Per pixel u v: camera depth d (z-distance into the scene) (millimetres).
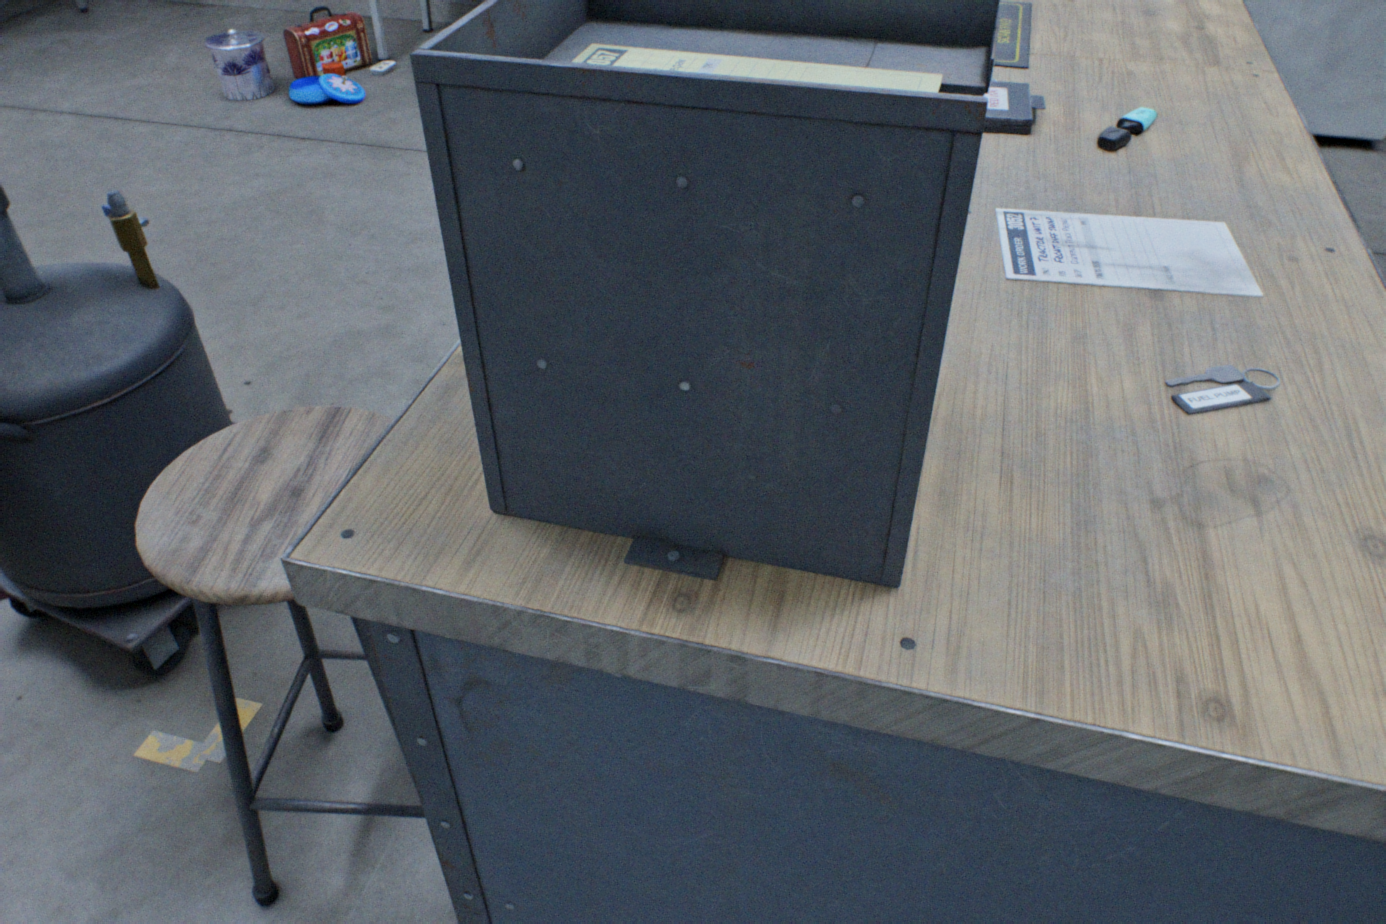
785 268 506
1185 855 622
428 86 496
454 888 932
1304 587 620
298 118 3786
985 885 701
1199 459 715
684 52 623
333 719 1666
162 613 1702
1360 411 755
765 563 639
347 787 1602
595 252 530
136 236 1558
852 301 507
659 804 750
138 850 1524
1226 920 652
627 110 477
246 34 3915
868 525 596
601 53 623
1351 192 3199
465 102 497
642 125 480
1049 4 1555
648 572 636
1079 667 575
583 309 555
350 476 711
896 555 602
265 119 3782
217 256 2962
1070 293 892
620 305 547
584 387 589
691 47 637
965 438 736
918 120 442
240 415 2362
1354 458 713
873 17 639
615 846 807
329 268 2898
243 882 1483
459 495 694
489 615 625
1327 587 619
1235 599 613
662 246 517
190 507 1130
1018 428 744
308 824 1553
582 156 498
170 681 1768
